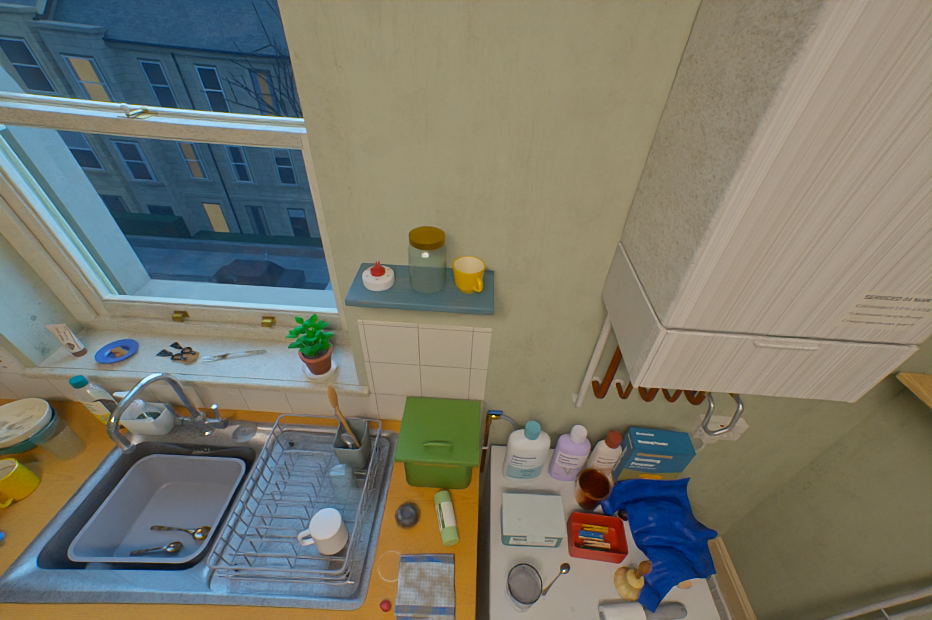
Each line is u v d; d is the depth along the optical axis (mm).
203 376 1248
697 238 565
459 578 1012
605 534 1166
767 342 655
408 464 1102
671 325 649
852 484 1286
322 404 1319
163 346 1336
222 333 1374
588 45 650
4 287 1159
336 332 1354
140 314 1357
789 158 471
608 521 1157
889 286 583
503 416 1295
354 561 1012
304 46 667
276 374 1269
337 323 1349
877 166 474
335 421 1343
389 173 805
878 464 1214
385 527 1095
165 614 935
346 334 1352
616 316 863
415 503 1149
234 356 1318
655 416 1301
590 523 1178
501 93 701
